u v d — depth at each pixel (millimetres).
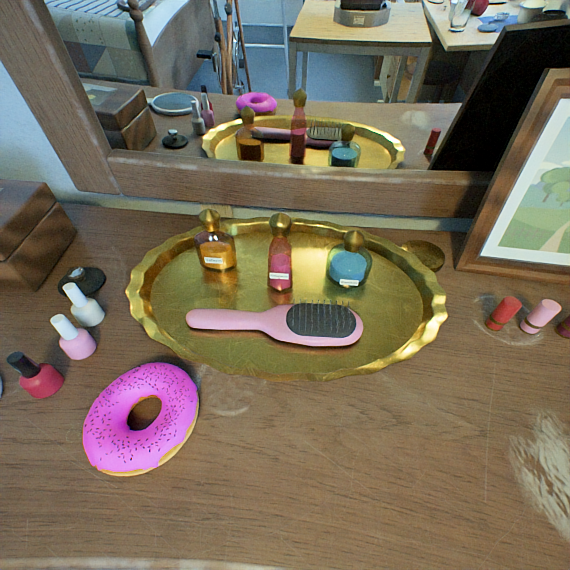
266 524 326
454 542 324
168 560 312
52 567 314
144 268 504
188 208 705
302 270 532
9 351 438
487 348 452
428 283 497
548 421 396
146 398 385
